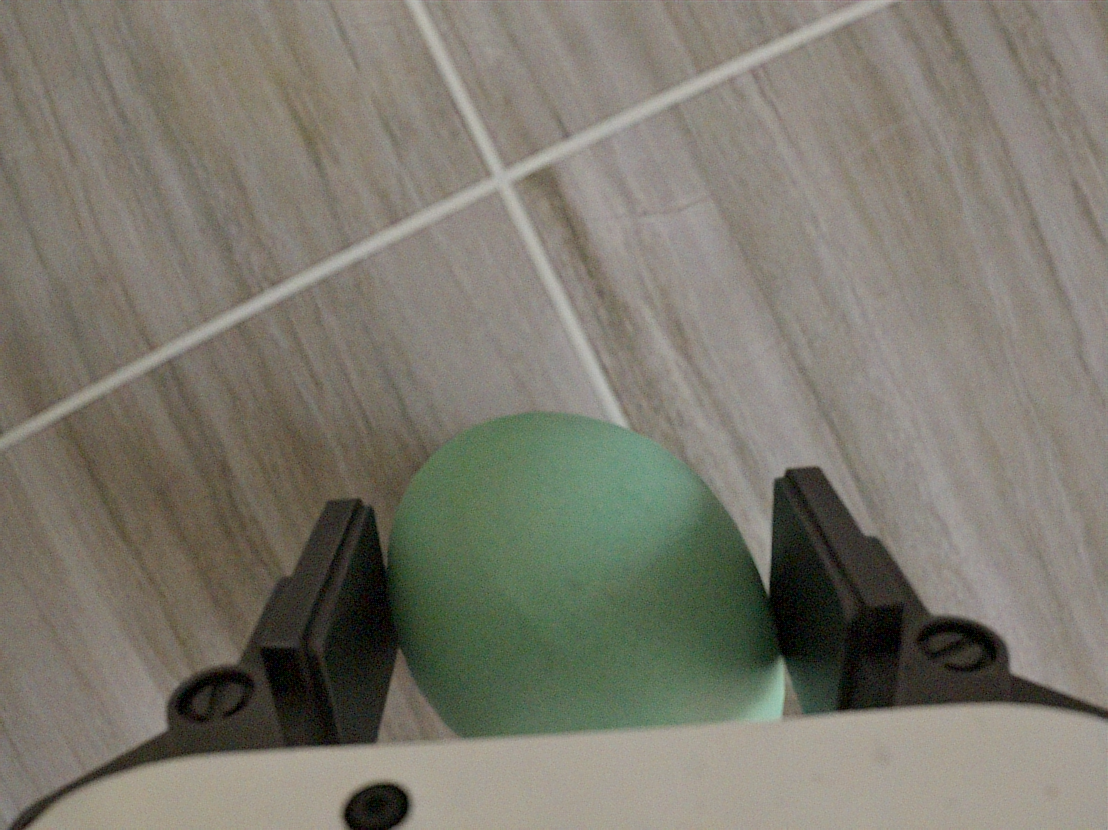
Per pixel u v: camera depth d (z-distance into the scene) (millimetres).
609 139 169
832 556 113
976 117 167
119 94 172
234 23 170
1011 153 167
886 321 170
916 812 59
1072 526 171
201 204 173
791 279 170
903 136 168
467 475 127
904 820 58
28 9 171
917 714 68
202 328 174
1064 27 165
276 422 175
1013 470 171
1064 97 166
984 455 171
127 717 180
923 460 171
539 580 116
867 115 168
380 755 68
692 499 130
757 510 173
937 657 96
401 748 69
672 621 118
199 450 176
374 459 175
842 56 167
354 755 68
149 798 65
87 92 172
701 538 125
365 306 173
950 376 170
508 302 172
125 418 176
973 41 166
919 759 63
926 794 60
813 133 168
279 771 67
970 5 165
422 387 174
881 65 167
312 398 174
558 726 118
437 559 123
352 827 61
